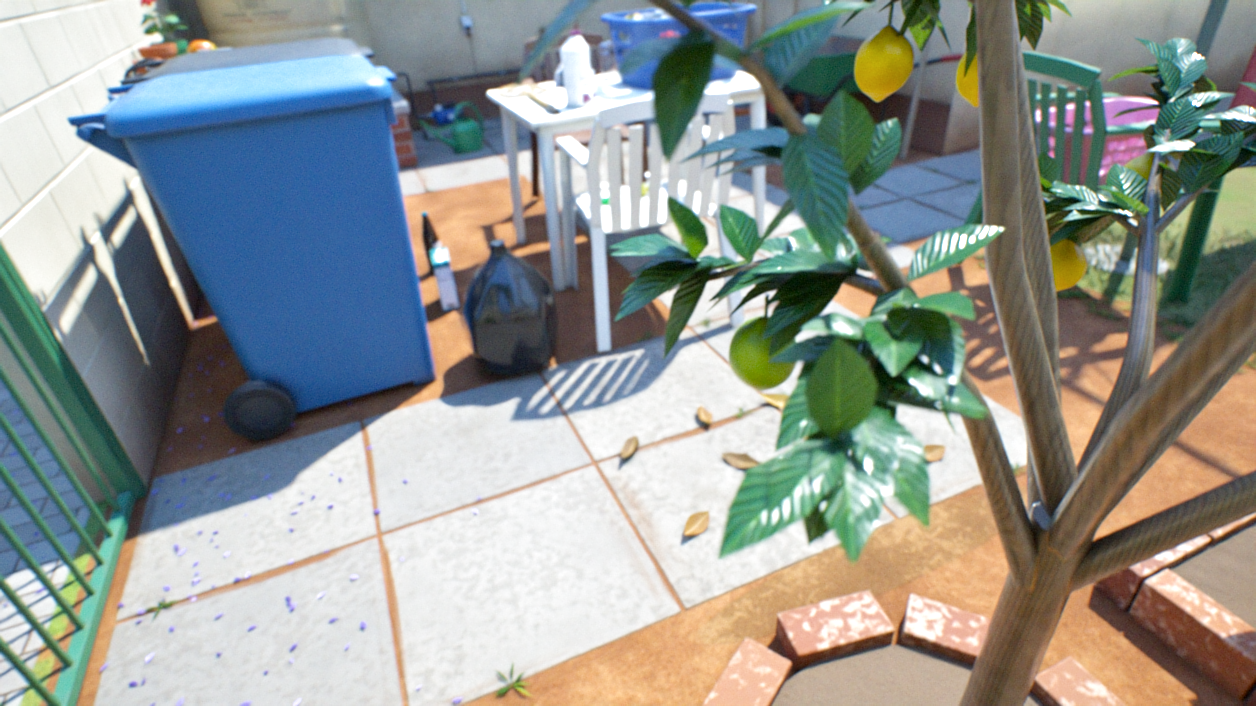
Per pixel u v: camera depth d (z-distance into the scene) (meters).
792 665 1.332
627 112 1.984
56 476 2.001
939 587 1.479
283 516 1.793
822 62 3.997
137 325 2.196
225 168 1.707
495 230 3.516
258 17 3.965
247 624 1.507
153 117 1.577
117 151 1.645
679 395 2.149
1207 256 2.745
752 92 2.793
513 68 5.688
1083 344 2.259
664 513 1.715
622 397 2.160
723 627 1.426
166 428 2.179
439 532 1.709
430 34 5.319
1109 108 2.427
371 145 1.825
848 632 1.324
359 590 1.568
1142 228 0.750
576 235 3.384
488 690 1.337
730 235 0.539
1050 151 2.346
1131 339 0.718
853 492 0.365
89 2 2.652
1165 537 0.635
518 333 2.157
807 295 0.511
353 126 1.782
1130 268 2.684
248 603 1.557
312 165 1.788
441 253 2.726
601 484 1.822
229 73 1.904
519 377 2.298
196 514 1.821
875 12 4.305
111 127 1.563
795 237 0.547
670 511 1.720
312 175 1.801
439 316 2.727
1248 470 1.720
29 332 1.562
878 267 0.464
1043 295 0.687
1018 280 0.601
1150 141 0.840
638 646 1.402
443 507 1.784
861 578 1.510
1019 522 0.680
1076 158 2.186
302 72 1.828
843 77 3.871
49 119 1.968
